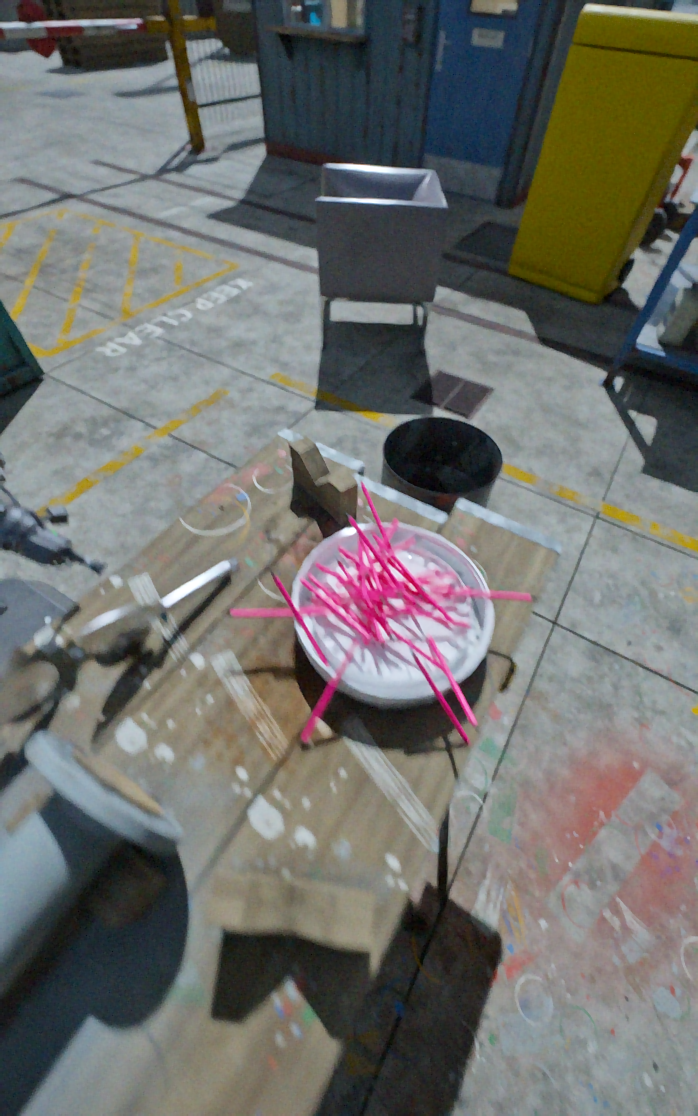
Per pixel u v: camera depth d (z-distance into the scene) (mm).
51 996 436
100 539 1747
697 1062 966
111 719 598
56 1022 426
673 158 2768
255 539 794
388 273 2331
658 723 1408
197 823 530
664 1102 929
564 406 2439
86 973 447
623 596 1695
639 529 1909
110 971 449
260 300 3036
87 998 437
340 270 2321
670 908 1126
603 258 3012
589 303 3244
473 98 4066
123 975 448
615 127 2603
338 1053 425
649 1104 926
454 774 577
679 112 2406
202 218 3937
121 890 424
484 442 1304
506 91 3922
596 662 1525
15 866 374
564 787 1284
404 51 4089
